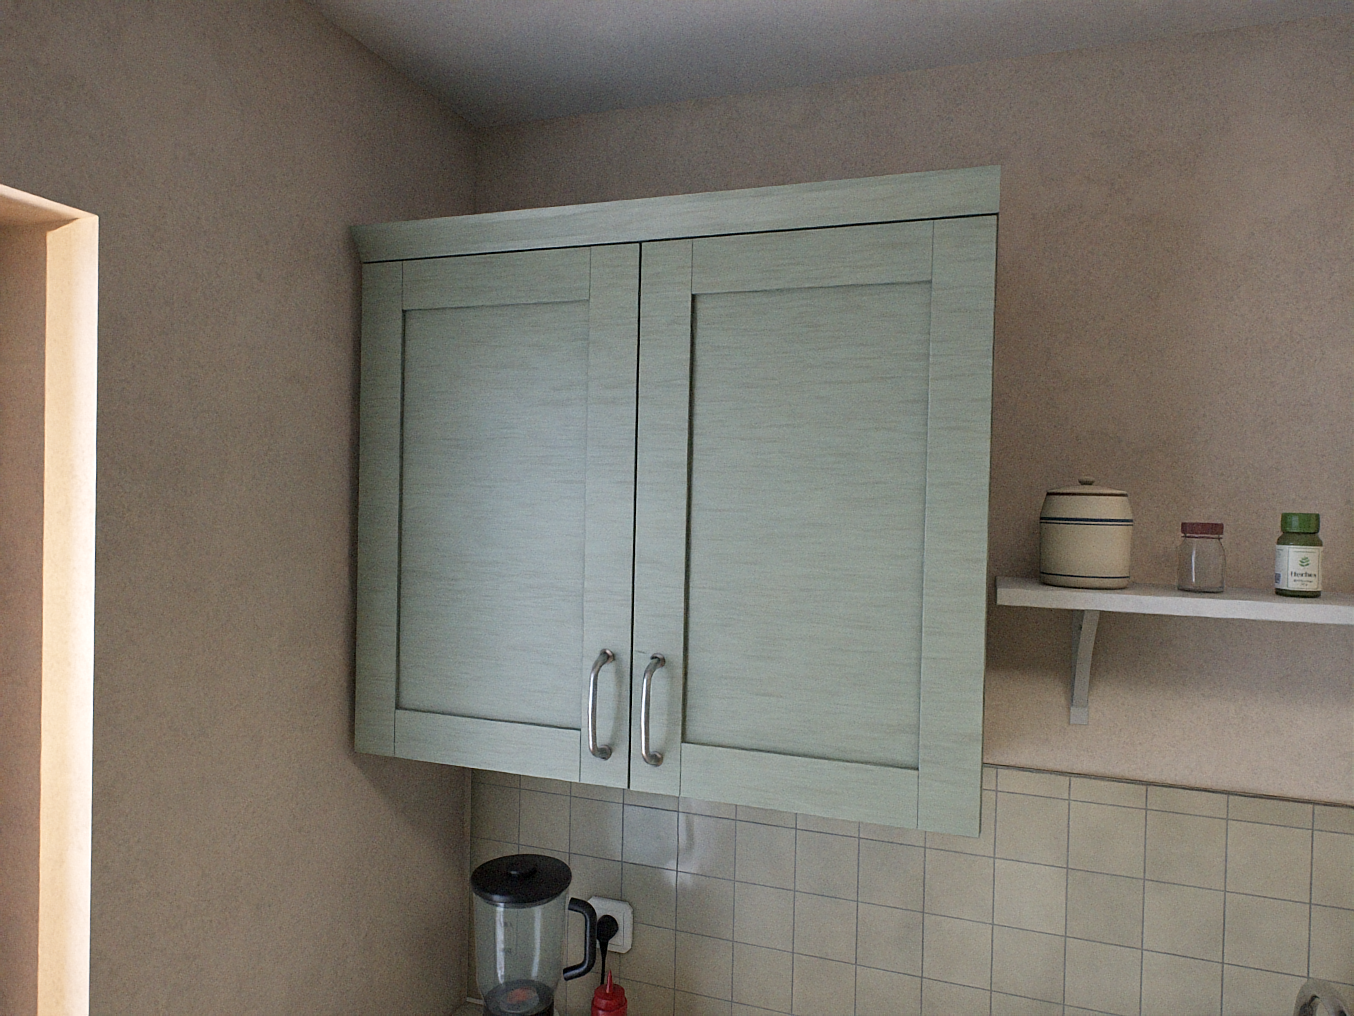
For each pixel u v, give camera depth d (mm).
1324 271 1191
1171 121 1248
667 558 1145
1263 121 1212
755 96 1443
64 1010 962
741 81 1409
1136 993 1262
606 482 1172
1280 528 1209
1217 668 1235
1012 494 1320
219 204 1083
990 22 1221
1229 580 1229
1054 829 1296
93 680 946
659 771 1151
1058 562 1164
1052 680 1304
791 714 1102
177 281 1030
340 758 1313
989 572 1331
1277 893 1205
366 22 1258
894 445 1059
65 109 902
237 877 1136
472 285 1236
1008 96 1318
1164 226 1252
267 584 1170
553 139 1562
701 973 1474
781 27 1246
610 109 1522
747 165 1448
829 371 1083
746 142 1448
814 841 1411
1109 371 1276
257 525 1152
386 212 1379
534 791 1573
